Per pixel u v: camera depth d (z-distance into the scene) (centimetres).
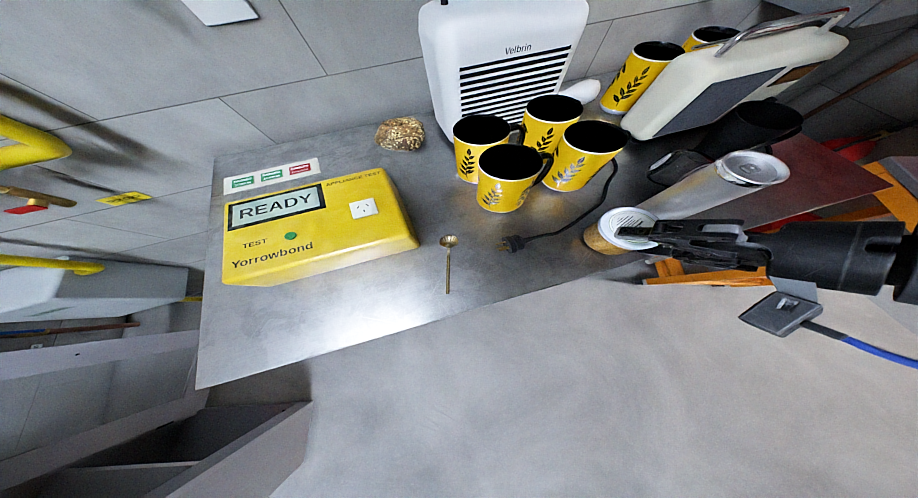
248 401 99.1
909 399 88.8
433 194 40.5
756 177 21.3
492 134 35.3
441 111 37.6
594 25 43.3
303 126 46.7
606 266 33.0
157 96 35.2
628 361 99.1
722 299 108.8
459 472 85.4
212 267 36.0
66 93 32.0
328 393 99.0
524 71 31.4
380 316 31.3
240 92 37.7
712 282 93.4
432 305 31.6
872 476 79.8
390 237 28.8
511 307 111.8
